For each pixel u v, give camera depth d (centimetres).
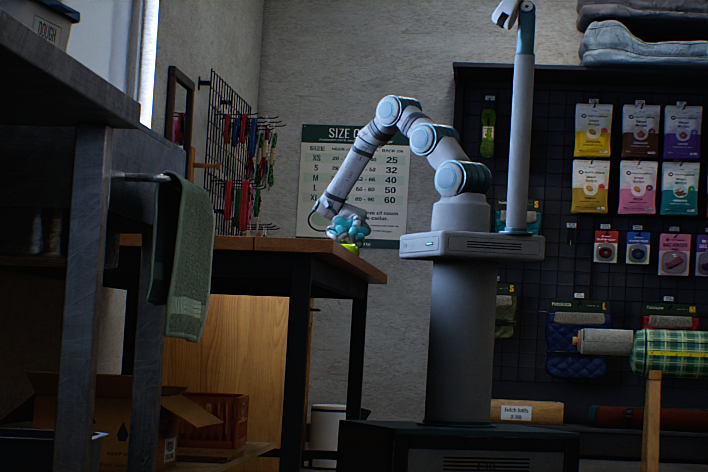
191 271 284.9
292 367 420.7
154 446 314.3
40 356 528.8
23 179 262.8
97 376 432.1
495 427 538.2
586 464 840.8
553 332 911.3
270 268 423.2
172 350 686.5
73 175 252.7
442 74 949.2
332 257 434.1
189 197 278.9
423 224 944.4
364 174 947.7
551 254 936.2
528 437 522.6
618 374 929.8
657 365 740.0
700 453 878.2
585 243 929.8
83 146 252.9
